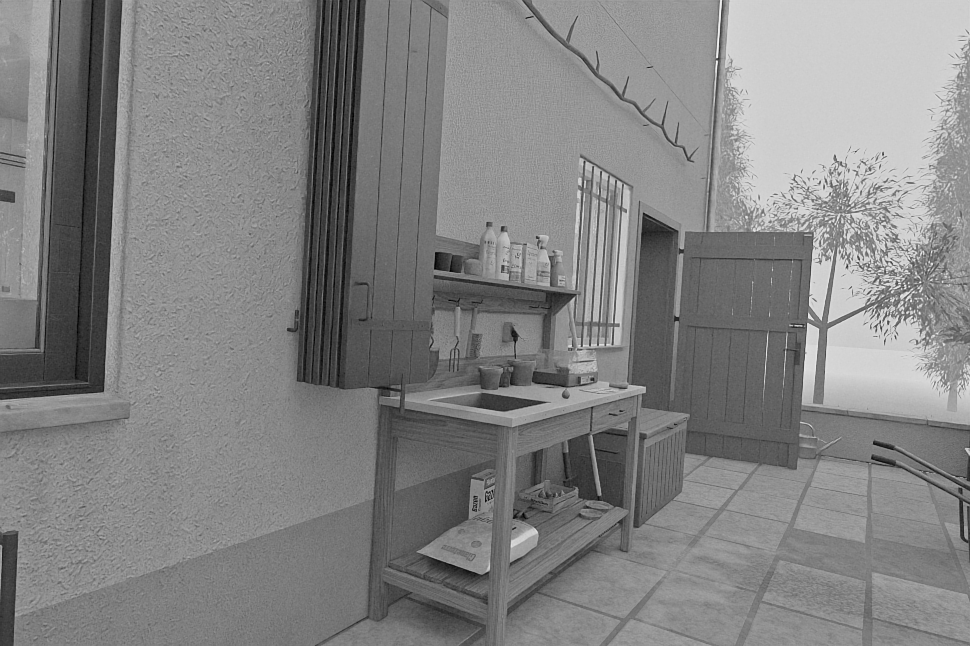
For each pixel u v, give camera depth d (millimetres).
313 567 2147
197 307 1718
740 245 5520
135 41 1544
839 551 3432
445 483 2797
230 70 1757
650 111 4876
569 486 3582
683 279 5717
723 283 5591
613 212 4439
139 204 1566
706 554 3264
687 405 5713
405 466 2544
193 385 1722
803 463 5634
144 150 1568
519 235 3228
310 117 2011
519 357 3241
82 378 1578
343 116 1876
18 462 1377
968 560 3407
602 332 4733
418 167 2052
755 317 5468
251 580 1930
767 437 5426
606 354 4399
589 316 4838
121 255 1564
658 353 5827
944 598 2895
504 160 3053
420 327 2108
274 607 2013
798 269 5347
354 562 2322
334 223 1881
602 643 2314
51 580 1449
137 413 1595
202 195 1709
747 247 5497
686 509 4034
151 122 1578
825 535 3690
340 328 1872
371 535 2393
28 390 1442
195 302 1712
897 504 4451
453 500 2861
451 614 2465
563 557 2543
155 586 1666
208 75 1702
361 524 2341
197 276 1712
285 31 1908
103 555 1545
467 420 2179
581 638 2339
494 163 2977
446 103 2624
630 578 2902
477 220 2883
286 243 1962
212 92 1715
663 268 5812
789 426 5370
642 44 4624
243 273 1836
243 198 1819
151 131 1580
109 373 1587
